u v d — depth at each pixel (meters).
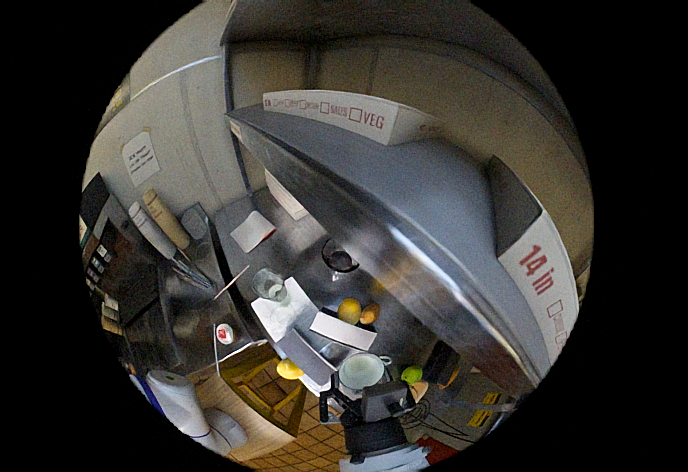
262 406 0.469
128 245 0.160
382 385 0.087
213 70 0.211
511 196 0.065
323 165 0.095
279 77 0.424
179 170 0.370
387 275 0.082
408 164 0.108
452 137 0.301
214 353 0.247
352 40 0.276
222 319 0.337
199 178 0.475
